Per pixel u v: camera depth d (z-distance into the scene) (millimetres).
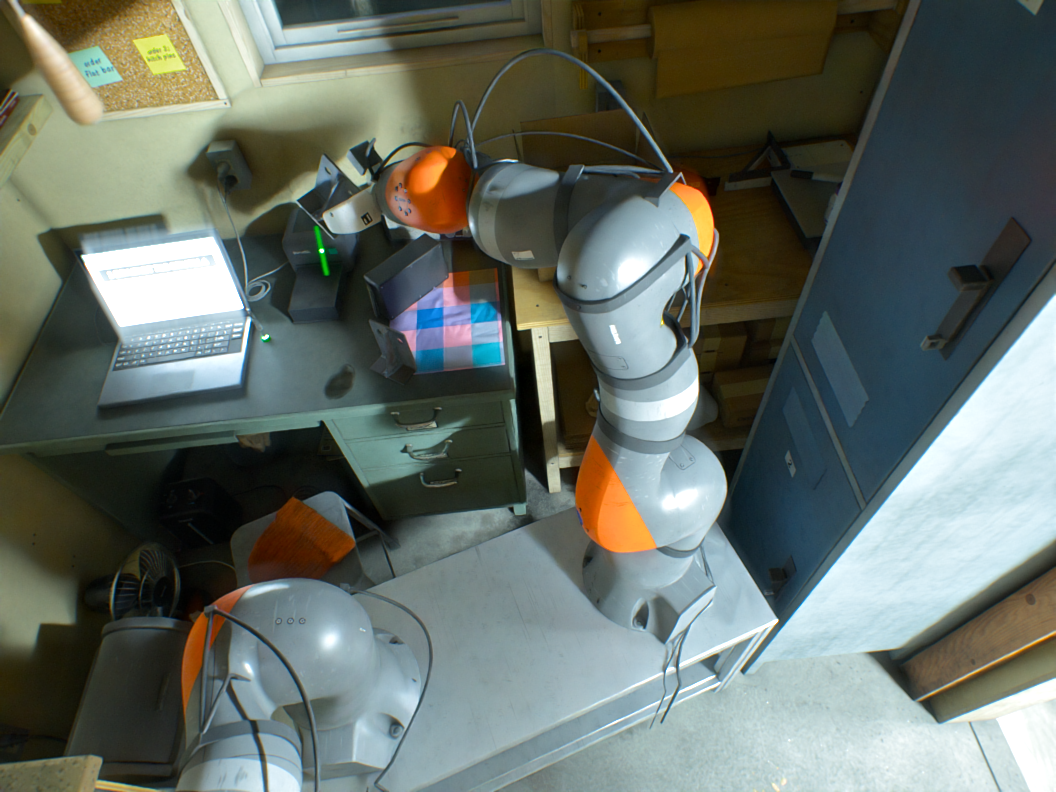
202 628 886
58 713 1608
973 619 1402
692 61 1403
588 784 1630
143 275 1524
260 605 883
